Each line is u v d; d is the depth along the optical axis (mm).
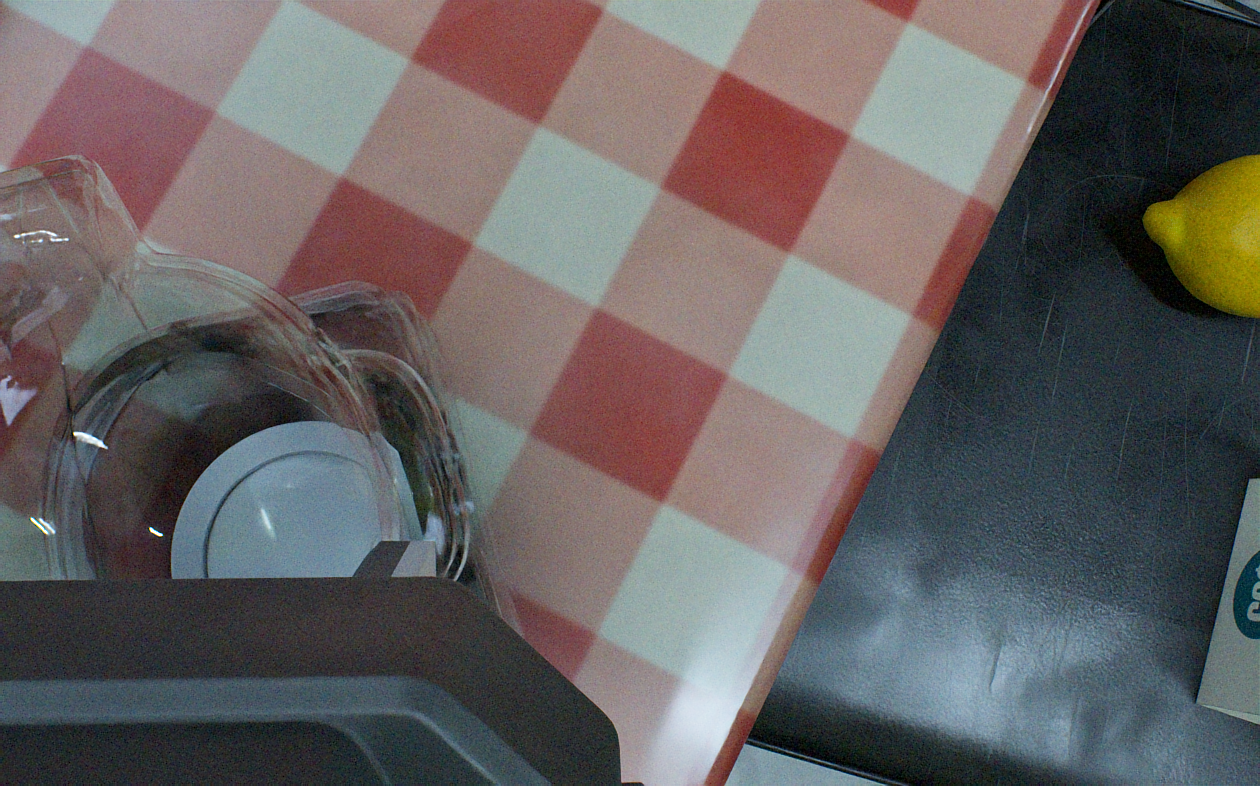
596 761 126
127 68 364
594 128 372
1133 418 674
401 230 363
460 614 128
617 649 348
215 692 111
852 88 379
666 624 350
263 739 107
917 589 652
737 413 361
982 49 384
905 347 368
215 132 363
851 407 364
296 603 127
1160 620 658
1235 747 651
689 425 360
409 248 362
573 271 364
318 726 110
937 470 662
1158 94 706
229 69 367
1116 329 681
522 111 371
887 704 643
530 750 117
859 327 368
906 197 375
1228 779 649
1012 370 673
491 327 360
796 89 378
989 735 644
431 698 112
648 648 349
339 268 360
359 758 110
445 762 112
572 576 351
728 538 355
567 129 371
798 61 380
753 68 378
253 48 368
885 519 656
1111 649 654
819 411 363
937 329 372
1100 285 684
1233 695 630
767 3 382
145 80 364
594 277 365
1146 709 651
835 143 376
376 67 370
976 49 384
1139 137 700
